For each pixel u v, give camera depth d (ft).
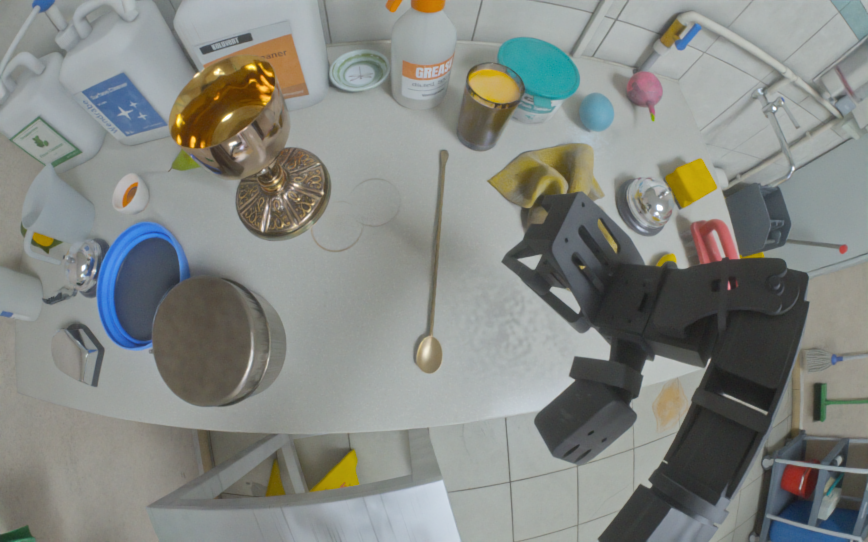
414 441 1.948
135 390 1.125
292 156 1.376
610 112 1.519
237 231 1.349
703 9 1.248
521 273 0.758
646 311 0.576
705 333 0.458
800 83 1.461
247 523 1.105
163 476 2.444
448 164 1.530
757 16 1.129
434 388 1.318
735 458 0.313
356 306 1.350
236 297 0.981
